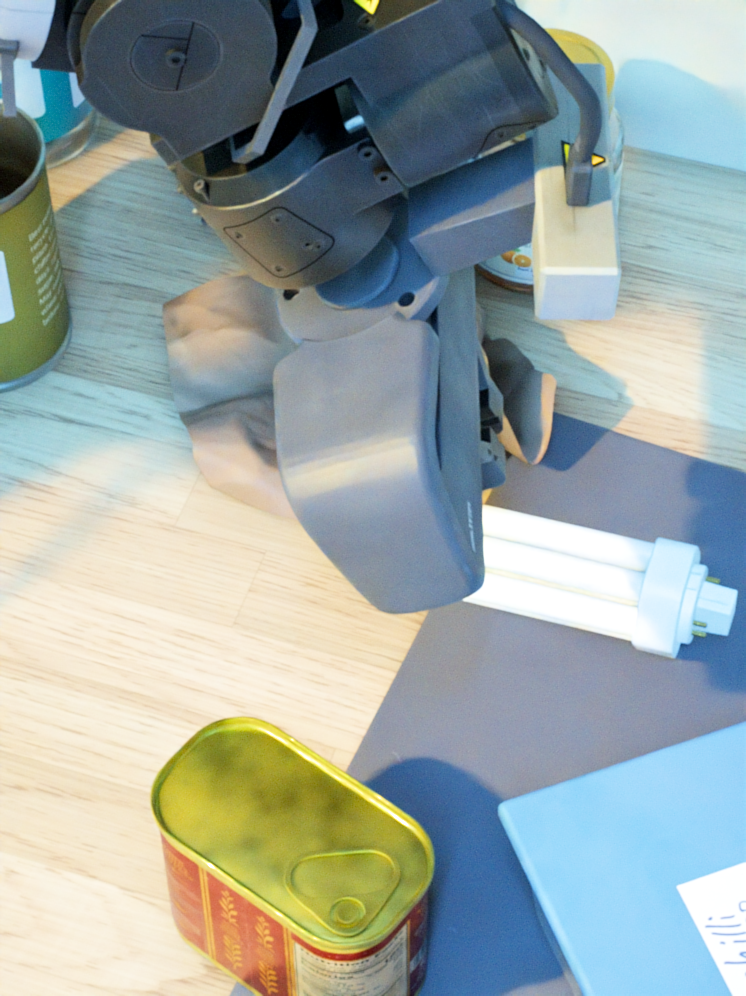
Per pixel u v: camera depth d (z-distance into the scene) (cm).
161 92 67.7
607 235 73.8
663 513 100.7
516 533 95.5
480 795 92.1
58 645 96.8
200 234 111.5
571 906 82.8
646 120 113.7
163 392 105.4
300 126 72.3
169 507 101.3
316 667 96.1
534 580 97.4
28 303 102.4
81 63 67.2
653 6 108.4
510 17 69.9
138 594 98.4
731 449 103.1
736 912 82.6
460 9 69.0
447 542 75.8
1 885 89.9
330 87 73.6
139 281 109.7
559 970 87.4
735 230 111.5
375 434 74.8
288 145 72.1
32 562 99.5
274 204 72.7
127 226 111.9
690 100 111.9
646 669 95.7
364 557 76.6
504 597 95.1
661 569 93.3
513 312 108.3
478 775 92.6
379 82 70.6
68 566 99.4
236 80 67.9
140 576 99.0
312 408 76.5
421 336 76.1
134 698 95.2
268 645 96.8
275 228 73.6
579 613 94.4
